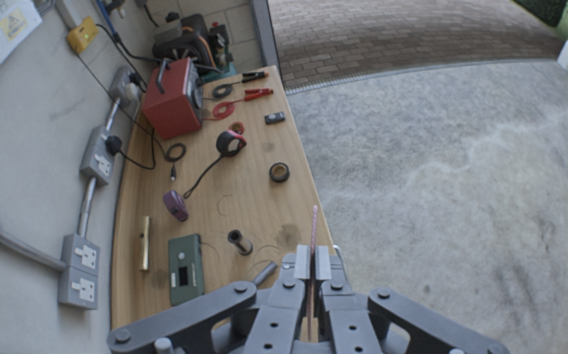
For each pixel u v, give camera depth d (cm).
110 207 60.8
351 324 6.8
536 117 166.7
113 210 61.9
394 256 129.2
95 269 43.8
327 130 181.8
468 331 6.3
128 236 61.5
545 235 115.0
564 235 110.7
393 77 207.1
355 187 154.9
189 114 75.8
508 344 88.8
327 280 10.2
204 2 113.0
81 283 38.2
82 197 50.0
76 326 35.3
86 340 36.2
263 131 79.1
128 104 74.6
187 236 59.4
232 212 65.4
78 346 33.2
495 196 136.9
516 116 169.8
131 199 67.8
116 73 74.1
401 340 8.6
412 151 163.7
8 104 29.0
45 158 39.4
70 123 49.1
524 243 116.6
